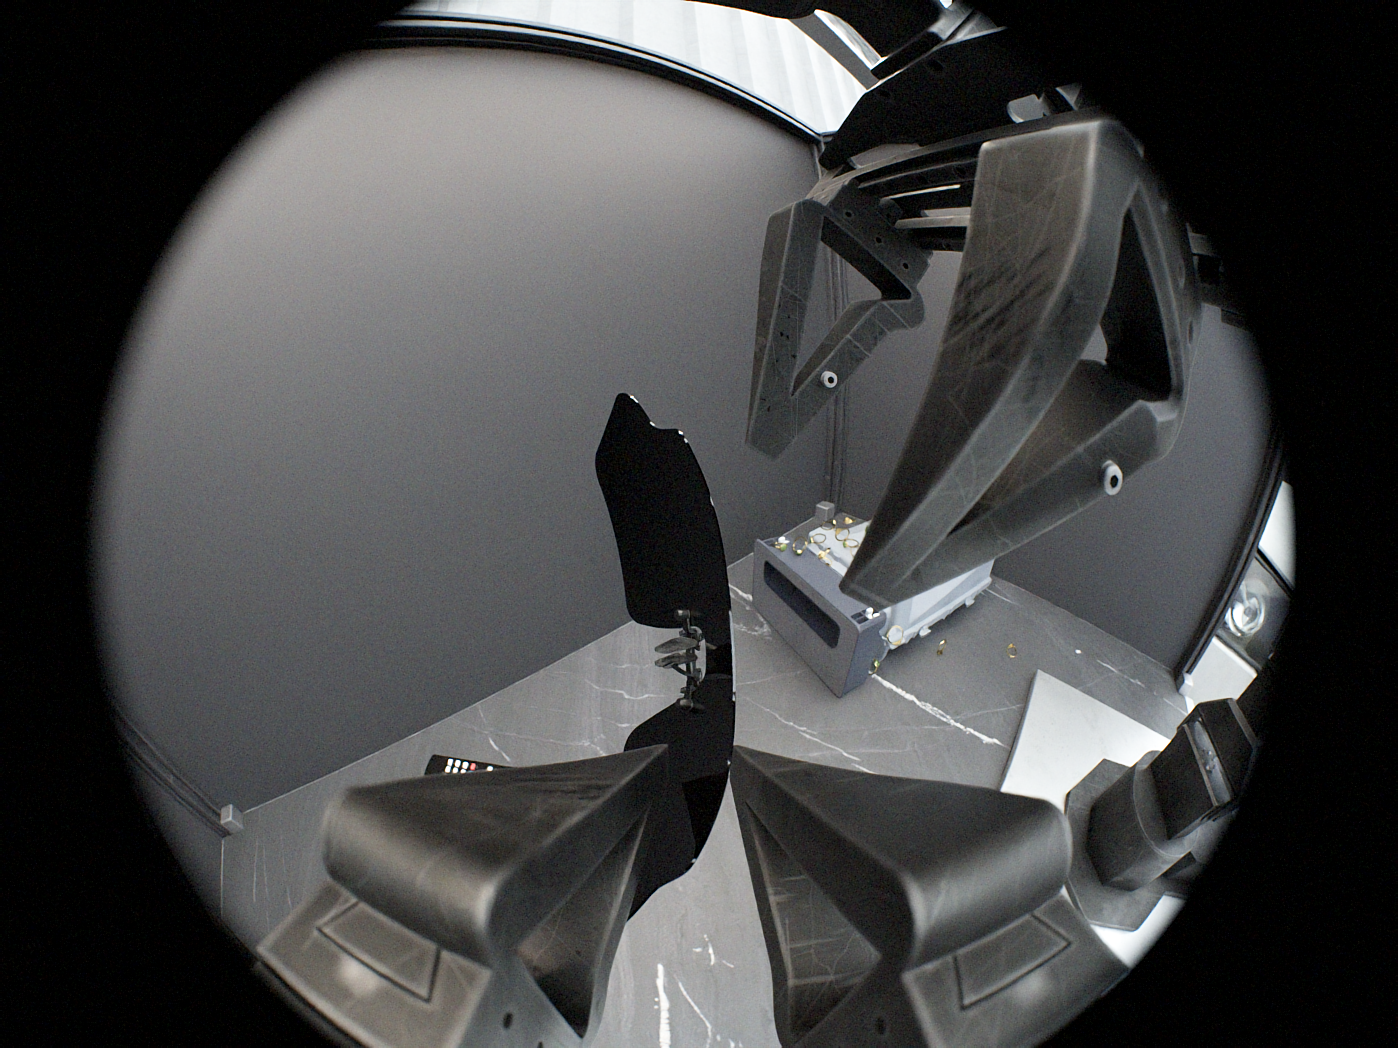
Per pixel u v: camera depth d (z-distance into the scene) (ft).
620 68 0.648
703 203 1.262
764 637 1.708
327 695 0.909
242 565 0.594
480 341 1.000
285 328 0.503
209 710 0.461
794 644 1.614
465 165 0.633
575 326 1.192
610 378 1.362
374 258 0.621
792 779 0.178
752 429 0.353
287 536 0.722
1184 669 0.698
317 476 0.763
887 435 2.207
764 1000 0.465
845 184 0.241
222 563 0.525
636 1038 0.361
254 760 0.615
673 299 1.393
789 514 2.417
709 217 1.314
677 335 1.474
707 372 1.642
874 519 0.177
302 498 0.739
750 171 1.307
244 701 0.607
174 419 0.268
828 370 0.337
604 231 1.085
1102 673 1.085
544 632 1.536
